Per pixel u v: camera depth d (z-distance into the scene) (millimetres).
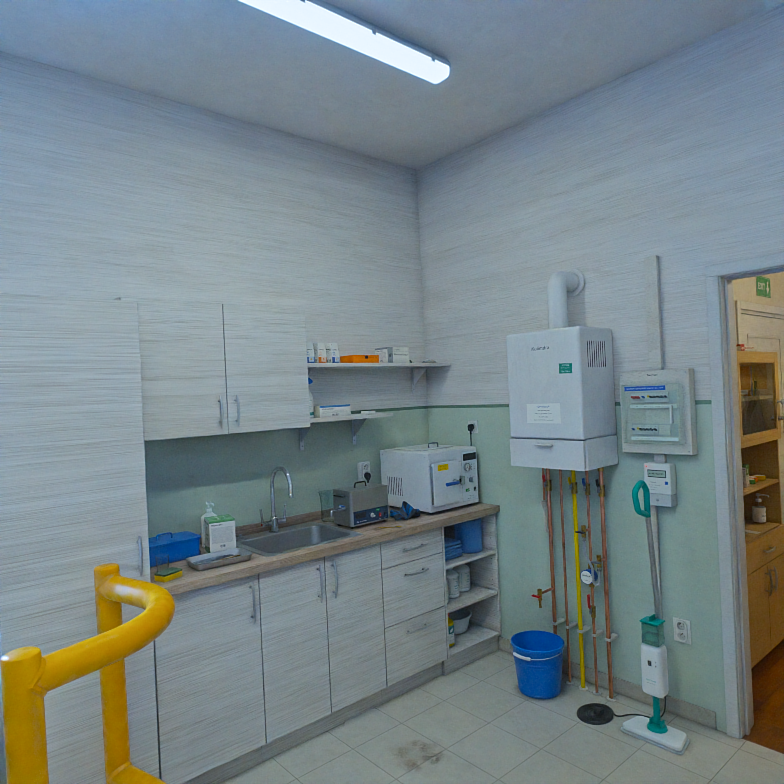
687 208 2787
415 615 3240
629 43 2717
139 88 2909
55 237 2670
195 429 2725
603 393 3001
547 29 2581
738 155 2617
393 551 3153
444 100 3171
